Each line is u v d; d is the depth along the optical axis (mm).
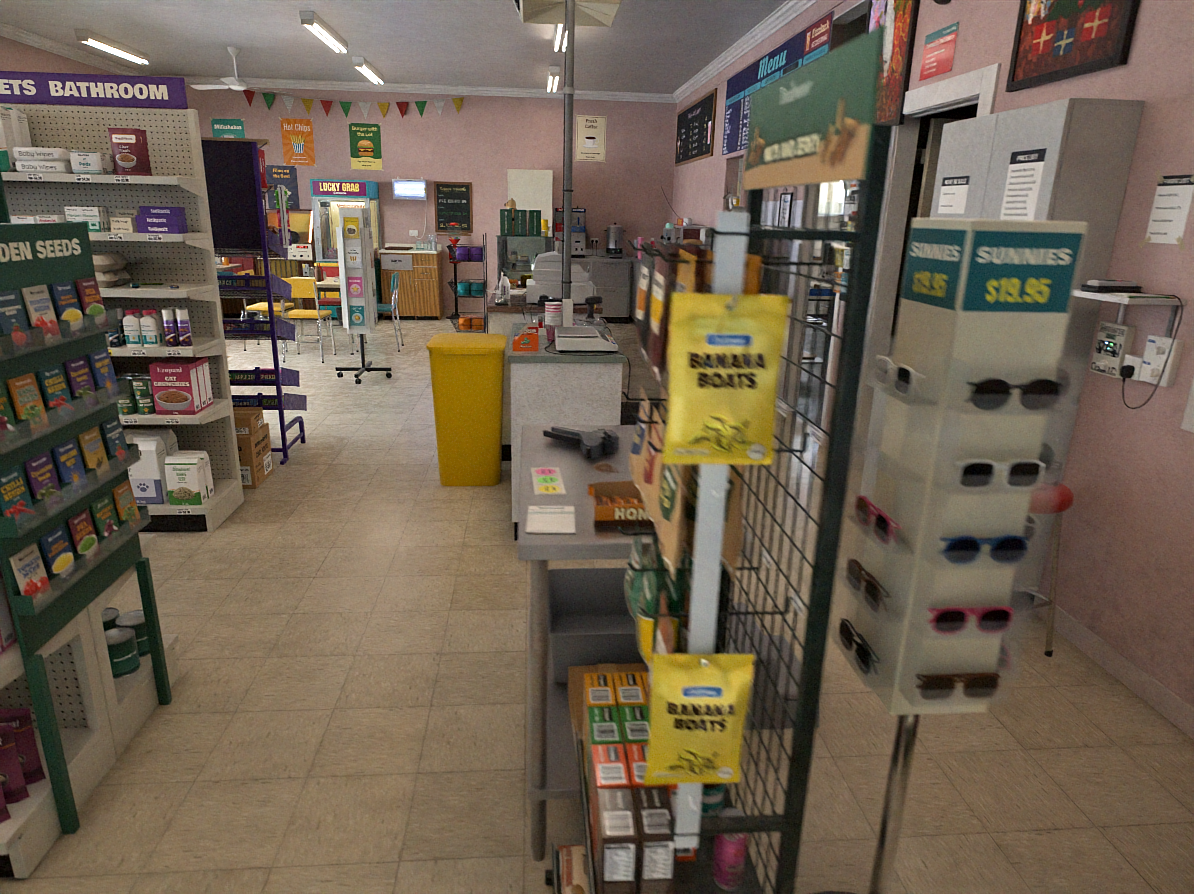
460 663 2618
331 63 8752
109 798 1987
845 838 1919
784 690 2300
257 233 4242
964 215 3094
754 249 1339
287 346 8377
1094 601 2743
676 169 10559
